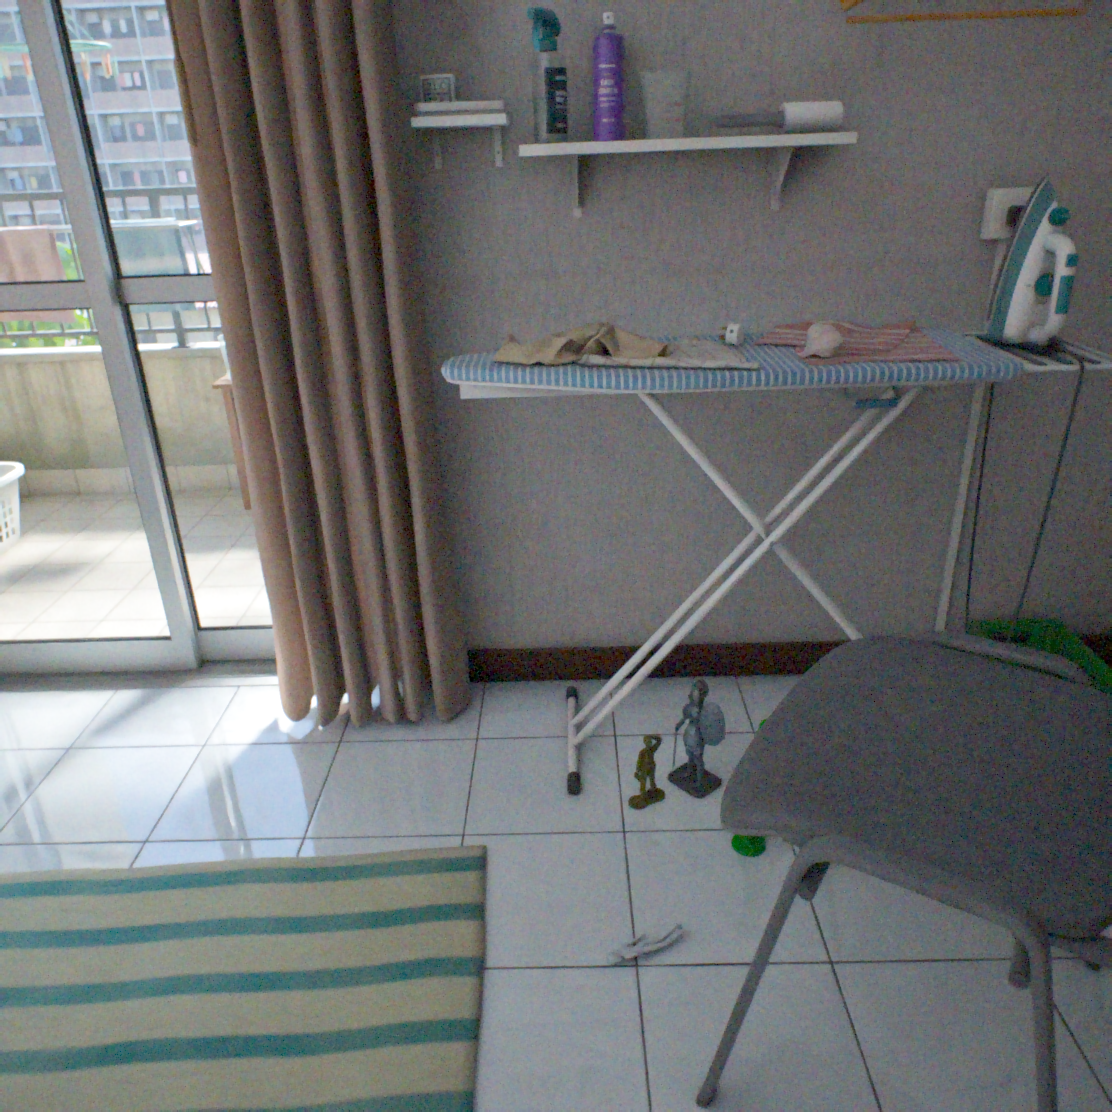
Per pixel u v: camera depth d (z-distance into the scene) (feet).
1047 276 4.928
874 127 5.407
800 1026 4.176
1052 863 2.958
